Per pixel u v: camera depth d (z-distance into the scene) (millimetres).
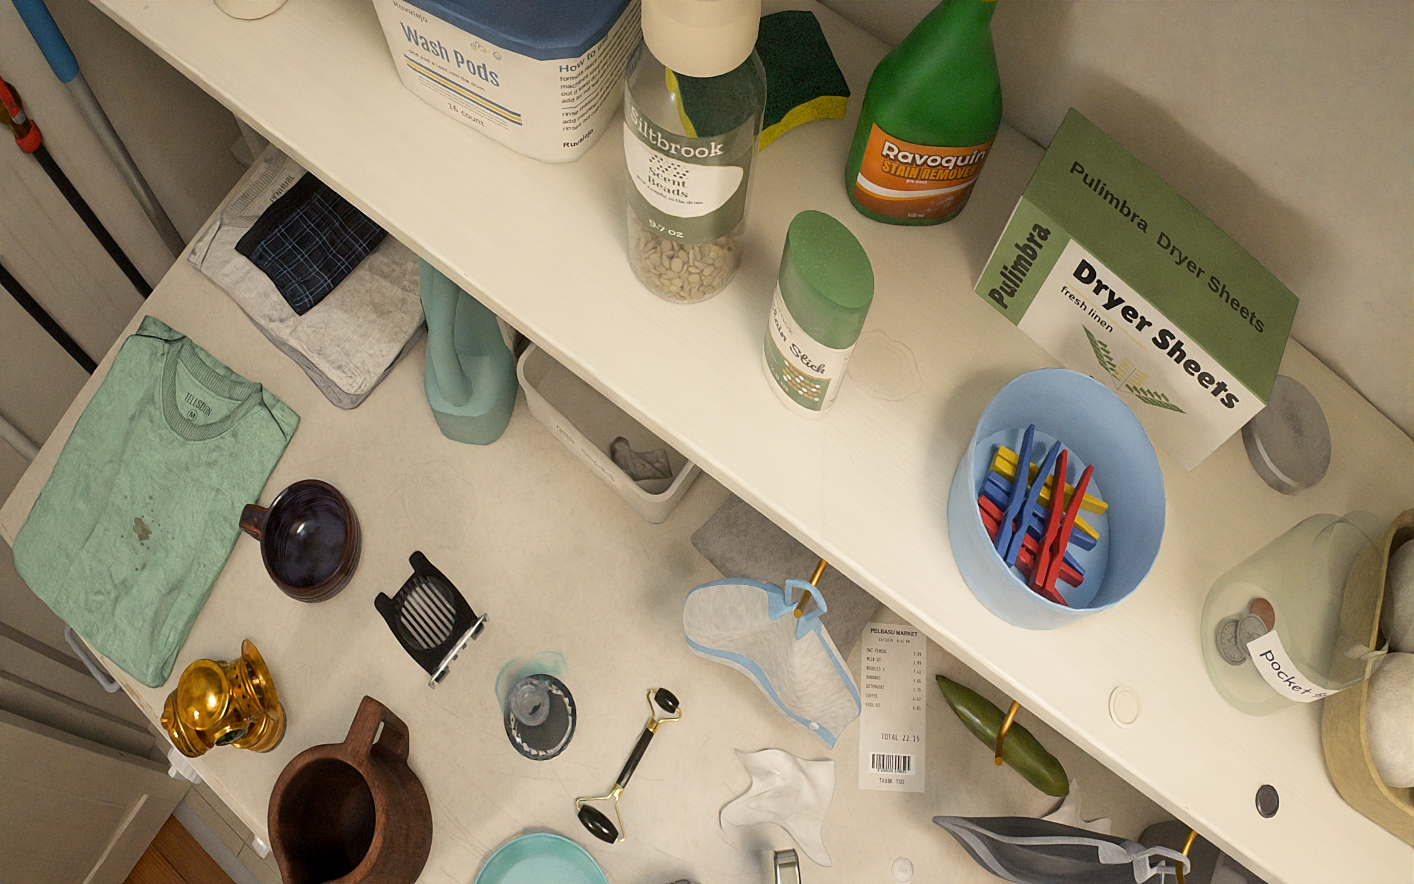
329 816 826
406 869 758
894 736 929
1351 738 442
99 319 1212
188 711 730
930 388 536
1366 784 433
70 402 1220
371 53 591
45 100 961
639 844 874
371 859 685
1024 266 515
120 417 953
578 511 985
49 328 1080
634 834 877
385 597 923
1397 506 538
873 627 967
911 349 544
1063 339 533
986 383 541
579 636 940
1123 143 565
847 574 508
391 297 1010
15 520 917
